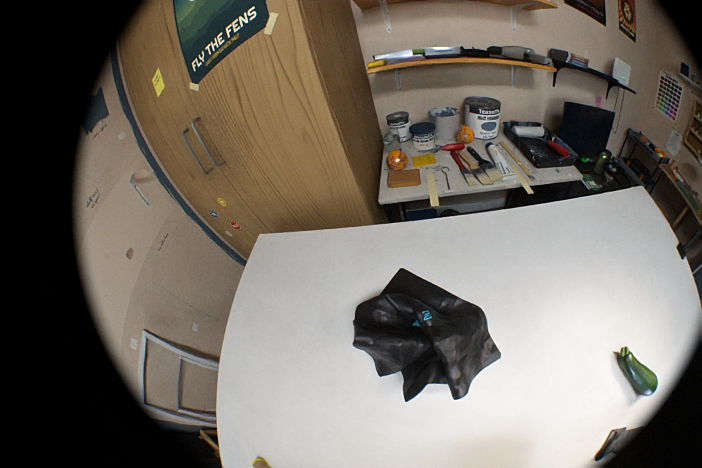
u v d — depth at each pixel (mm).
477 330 230
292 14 179
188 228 487
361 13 513
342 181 466
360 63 605
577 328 194
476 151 704
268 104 301
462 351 200
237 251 792
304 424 146
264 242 482
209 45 156
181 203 456
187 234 476
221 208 529
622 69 350
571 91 676
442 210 1385
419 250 396
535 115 836
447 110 800
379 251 410
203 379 248
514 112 842
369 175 608
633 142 776
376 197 673
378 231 450
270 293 359
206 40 143
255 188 468
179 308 324
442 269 356
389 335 218
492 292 301
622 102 529
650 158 602
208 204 510
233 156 379
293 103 310
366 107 658
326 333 290
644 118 556
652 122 467
